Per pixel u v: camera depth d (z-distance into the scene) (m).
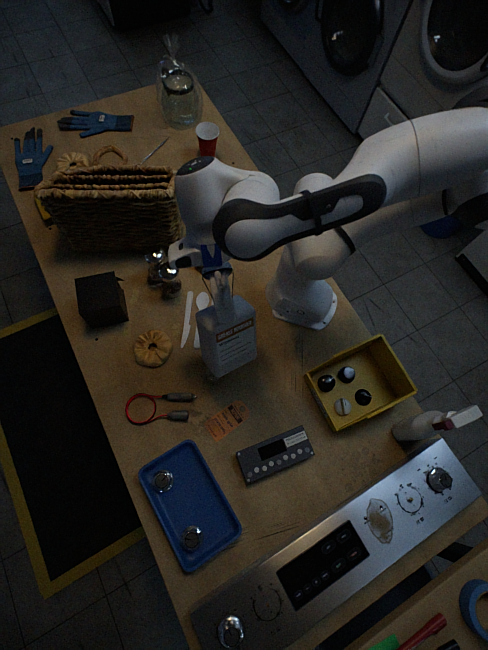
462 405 1.917
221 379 1.005
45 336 1.891
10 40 2.696
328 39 2.361
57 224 0.998
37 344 1.872
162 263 0.990
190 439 0.941
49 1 2.891
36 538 1.562
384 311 2.091
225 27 2.938
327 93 2.626
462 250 2.171
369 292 2.130
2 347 1.854
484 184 0.550
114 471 1.679
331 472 0.935
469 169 0.503
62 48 2.707
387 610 1.386
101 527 1.592
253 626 0.764
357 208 0.517
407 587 1.419
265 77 2.755
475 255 2.108
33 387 1.792
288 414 0.983
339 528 0.842
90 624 1.470
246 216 0.521
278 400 0.995
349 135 2.593
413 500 0.866
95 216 0.966
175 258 0.673
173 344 1.032
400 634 0.786
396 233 2.303
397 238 2.289
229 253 0.561
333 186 0.505
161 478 0.874
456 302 2.147
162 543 0.851
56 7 2.871
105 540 1.576
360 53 2.184
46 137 1.277
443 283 2.190
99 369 0.991
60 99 2.519
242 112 2.601
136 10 2.731
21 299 1.961
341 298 1.125
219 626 0.755
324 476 0.931
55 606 1.483
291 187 2.379
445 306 2.132
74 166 1.214
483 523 1.712
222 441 0.945
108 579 1.528
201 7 2.919
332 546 0.828
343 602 0.793
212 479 0.883
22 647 1.430
